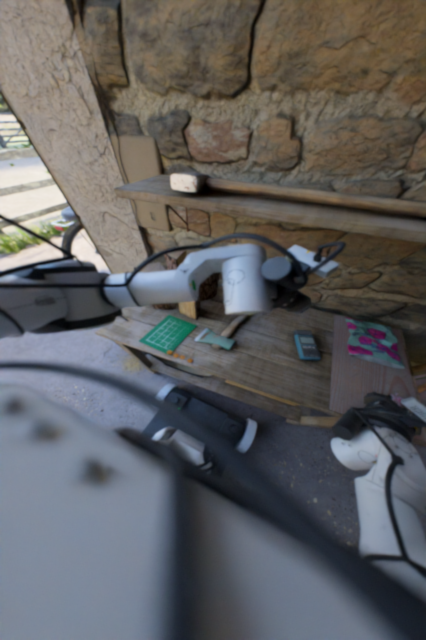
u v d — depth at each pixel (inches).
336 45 11.67
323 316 29.92
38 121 21.19
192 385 50.62
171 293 10.40
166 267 37.09
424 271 21.42
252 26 12.04
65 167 25.03
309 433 43.58
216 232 26.18
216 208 15.47
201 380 44.26
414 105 12.73
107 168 23.17
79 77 16.79
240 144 17.39
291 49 12.27
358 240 20.89
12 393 2.49
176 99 16.38
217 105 15.85
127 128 19.21
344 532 33.21
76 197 28.83
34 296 8.18
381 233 13.01
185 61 14.13
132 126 19.06
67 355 55.87
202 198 15.70
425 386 33.66
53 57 16.25
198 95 15.67
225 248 9.69
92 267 10.66
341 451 14.35
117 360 55.16
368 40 11.21
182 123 17.48
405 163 14.99
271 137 16.14
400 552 7.99
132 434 4.36
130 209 27.31
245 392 42.59
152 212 26.54
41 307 8.45
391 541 8.68
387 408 17.08
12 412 2.19
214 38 12.77
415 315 26.87
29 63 17.13
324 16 11.02
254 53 12.92
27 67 17.43
